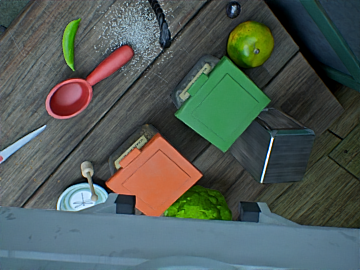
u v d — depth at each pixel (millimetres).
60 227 150
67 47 597
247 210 199
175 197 690
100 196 734
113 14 608
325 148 875
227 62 605
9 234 143
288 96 783
